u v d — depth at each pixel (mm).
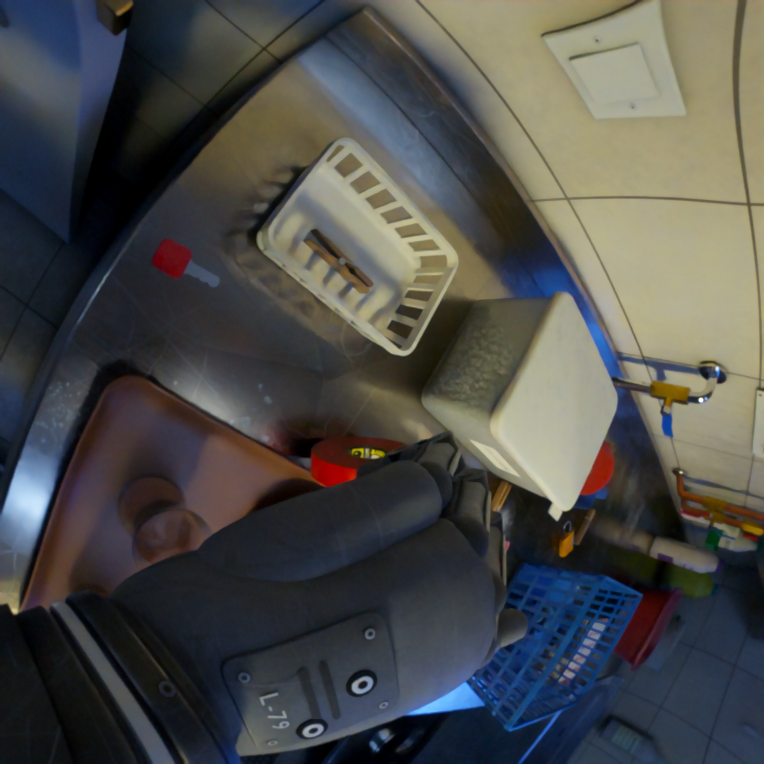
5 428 865
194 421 326
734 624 1323
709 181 280
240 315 344
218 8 336
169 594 84
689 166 283
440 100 362
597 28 211
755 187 251
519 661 566
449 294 478
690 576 1409
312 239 367
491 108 360
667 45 199
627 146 311
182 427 325
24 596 250
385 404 450
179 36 394
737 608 1348
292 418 389
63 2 141
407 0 269
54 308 921
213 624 82
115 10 149
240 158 317
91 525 286
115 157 842
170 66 460
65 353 264
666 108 238
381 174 342
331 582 100
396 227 399
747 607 1320
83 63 178
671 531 1420
